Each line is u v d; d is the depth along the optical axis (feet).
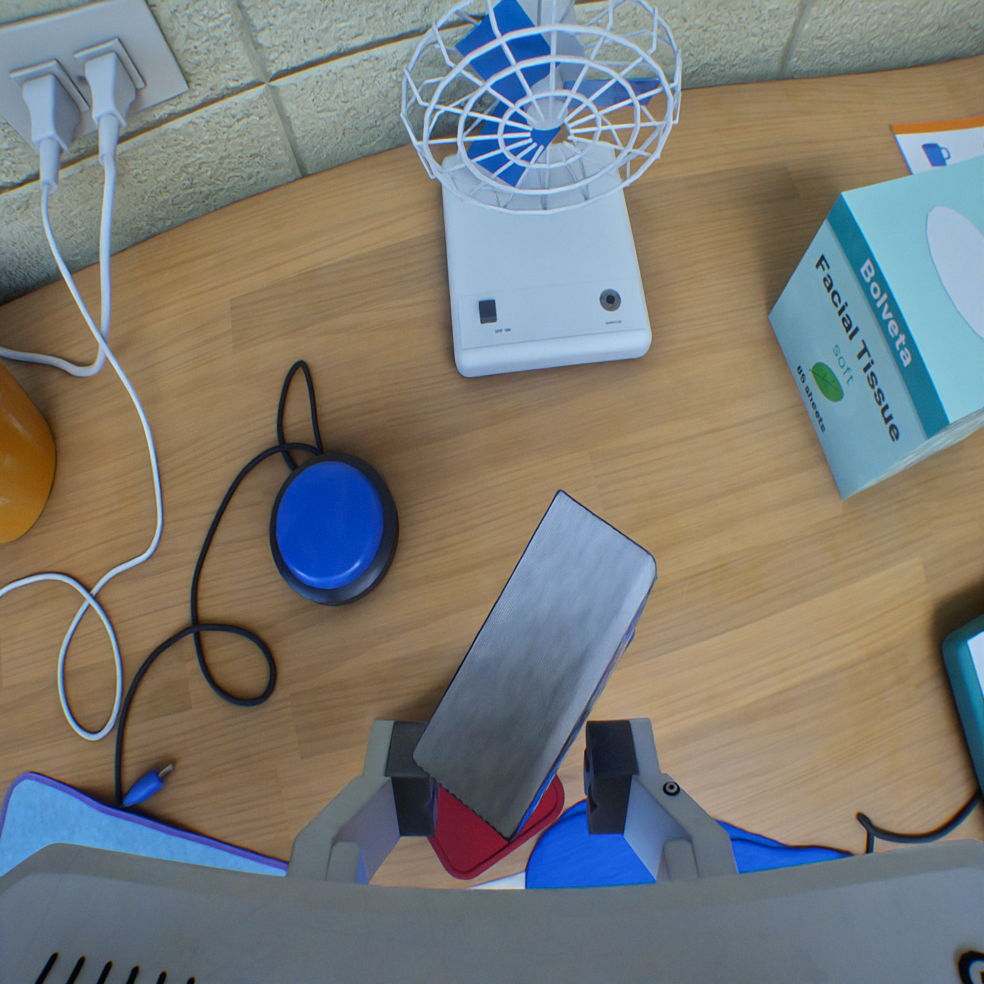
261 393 1.377
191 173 1.425
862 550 1.278
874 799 1.168
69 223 1.396
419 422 1.354
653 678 1.236
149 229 1.531
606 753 0.469
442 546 1.299
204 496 1.331
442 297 1.415
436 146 1.507
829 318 1.161
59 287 1.464
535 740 0.406
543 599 0.424
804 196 1.467
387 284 1.425
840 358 1.165
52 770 1.207
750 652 1.241
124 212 1.443
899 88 1.557
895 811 1.160
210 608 1.280
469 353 1.294
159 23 1.056
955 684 1.157
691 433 1.338
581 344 1.297
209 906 0.329
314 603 1.279
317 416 1.362
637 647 1.250
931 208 0.993
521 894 0.349
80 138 1.206
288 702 1.239
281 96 1.323
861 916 0.315
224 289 1.437
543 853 1.158
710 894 0.340
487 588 1.280
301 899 0.340
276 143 1.444
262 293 1.431
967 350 0.932
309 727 1.228
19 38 0.984
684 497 1.310
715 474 1.319
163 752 1.217
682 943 0.316
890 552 1.275
